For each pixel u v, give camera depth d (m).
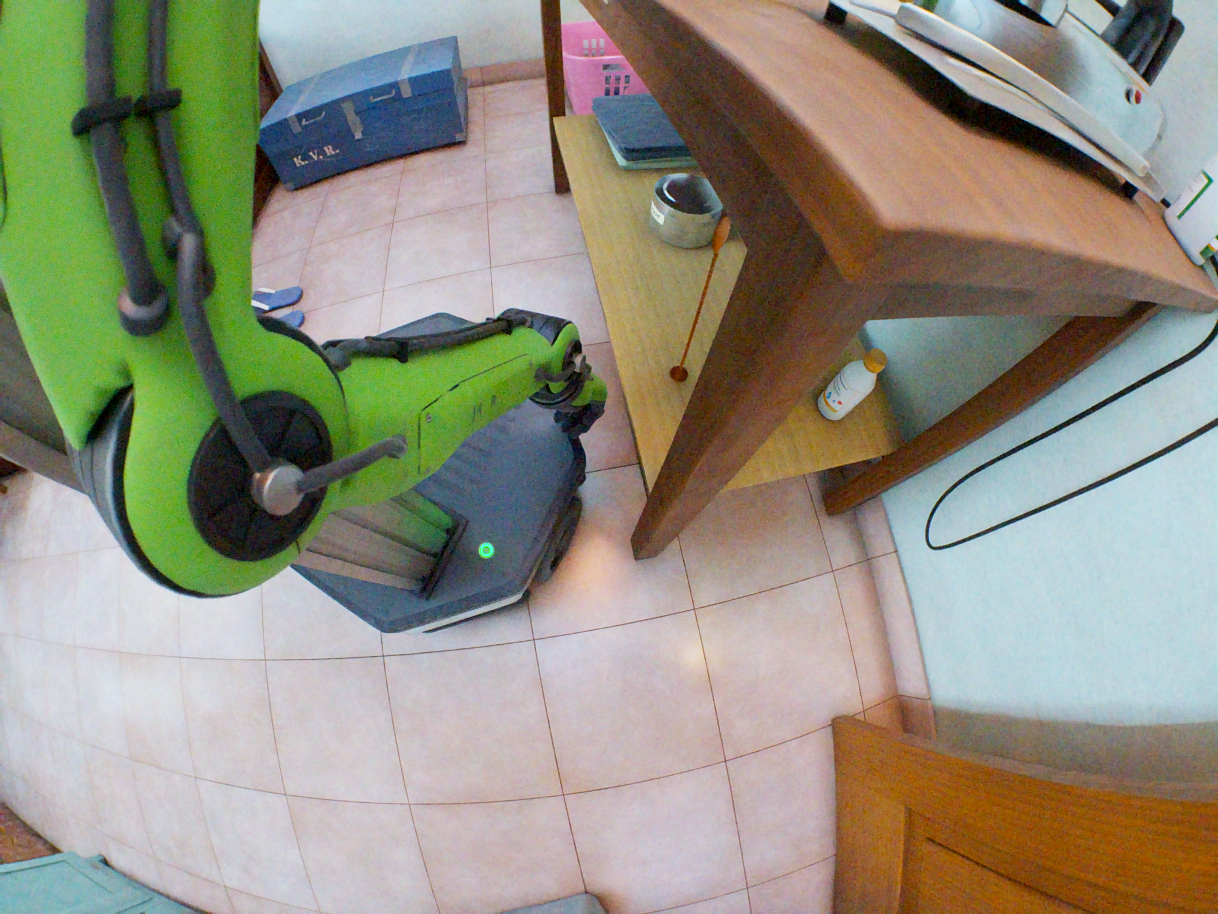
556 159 1.095
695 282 0.733
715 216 0.705
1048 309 0.189
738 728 0.697
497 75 1.525
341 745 0.668
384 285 1.077
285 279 1.109
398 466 0.185
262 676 0.707
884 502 0.751
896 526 0.720
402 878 0.565
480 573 0.565
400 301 1.053
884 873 0.419
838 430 0.629
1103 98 0.077
